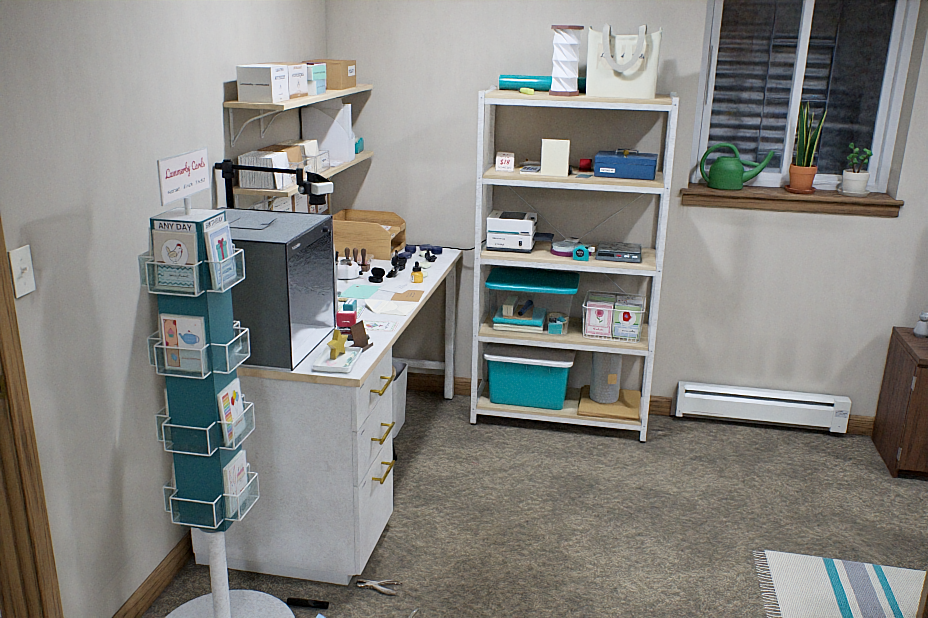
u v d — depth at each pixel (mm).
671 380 4077
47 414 2166
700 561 3008
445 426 3965
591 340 3768
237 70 2924
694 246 3857
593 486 3480
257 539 2842
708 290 3907
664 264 3910
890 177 3732
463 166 3947
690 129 3704
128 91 2399
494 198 3966
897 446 3569
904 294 3748
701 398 3995
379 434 2899
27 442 2078
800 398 3923
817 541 3140
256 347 2610
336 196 4112
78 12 2158
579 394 4093
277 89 2973
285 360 2605
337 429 2649
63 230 2169
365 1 3800
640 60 3388
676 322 3983
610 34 3402
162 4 2533
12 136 1963
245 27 3078
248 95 2945
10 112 1951
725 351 3981
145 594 2688
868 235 3699
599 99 3418
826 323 3851
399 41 3826
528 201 3940
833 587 2876
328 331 2929
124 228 2434
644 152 3772
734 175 3732
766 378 3984
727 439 3898
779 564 2993
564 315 3971
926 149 3549
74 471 2295
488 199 3933
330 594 2796
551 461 3670
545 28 3689
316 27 3753
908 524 3260
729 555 3046
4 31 1912
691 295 3930
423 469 3583
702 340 3986
